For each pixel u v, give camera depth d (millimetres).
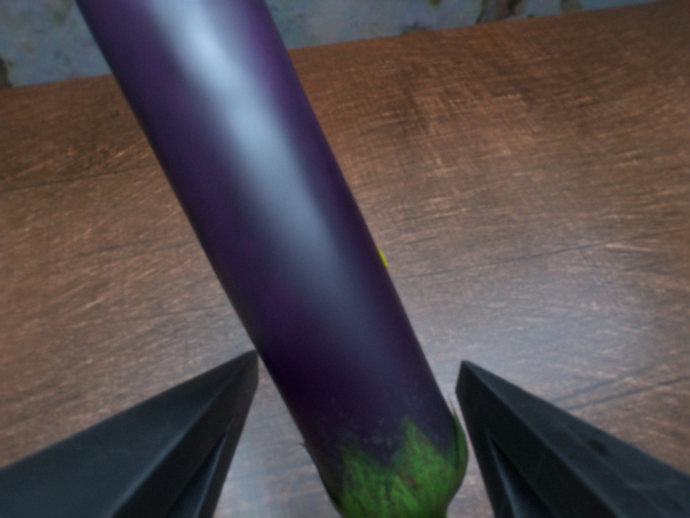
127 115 426
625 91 458
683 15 549
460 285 322
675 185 382
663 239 348
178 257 333
